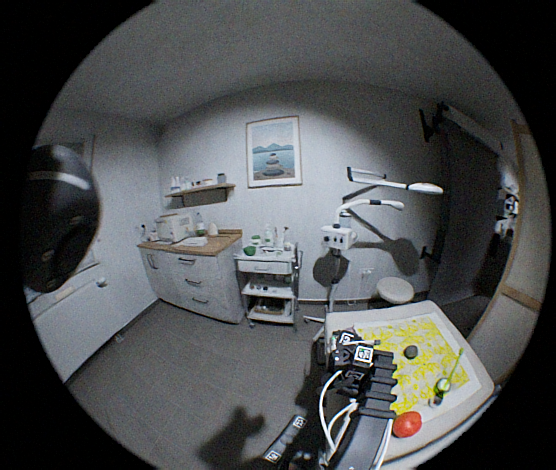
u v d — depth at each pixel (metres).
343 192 1.227
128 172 0.998
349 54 0.522
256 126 1.159
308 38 0.422
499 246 0.602
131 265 1.113
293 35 0.401
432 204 1.066
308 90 0.983
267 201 1.359
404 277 1.336
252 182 1.320
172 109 1.019
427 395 0.125
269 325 1.313
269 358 0.940
